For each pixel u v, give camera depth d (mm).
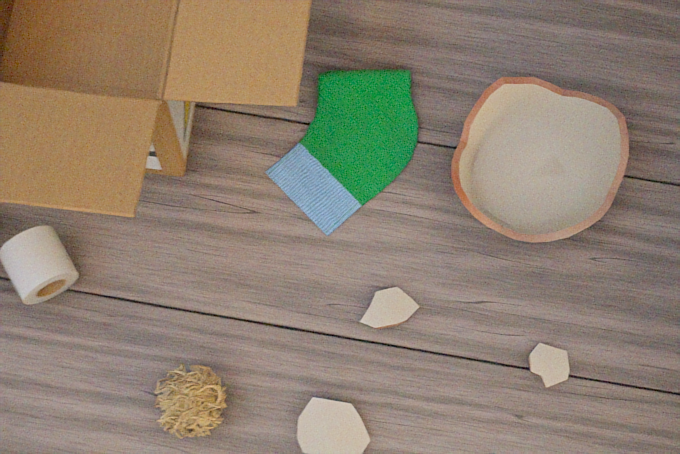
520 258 978
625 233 984
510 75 1023
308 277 973
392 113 1005
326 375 951
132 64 1017
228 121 1010
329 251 979
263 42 839
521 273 975
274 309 965
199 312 971
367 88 1006
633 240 983
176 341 958
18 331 959
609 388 949
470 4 1041
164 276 972
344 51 1028
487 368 953
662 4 1042
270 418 941
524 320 964
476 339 959
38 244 931
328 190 991
